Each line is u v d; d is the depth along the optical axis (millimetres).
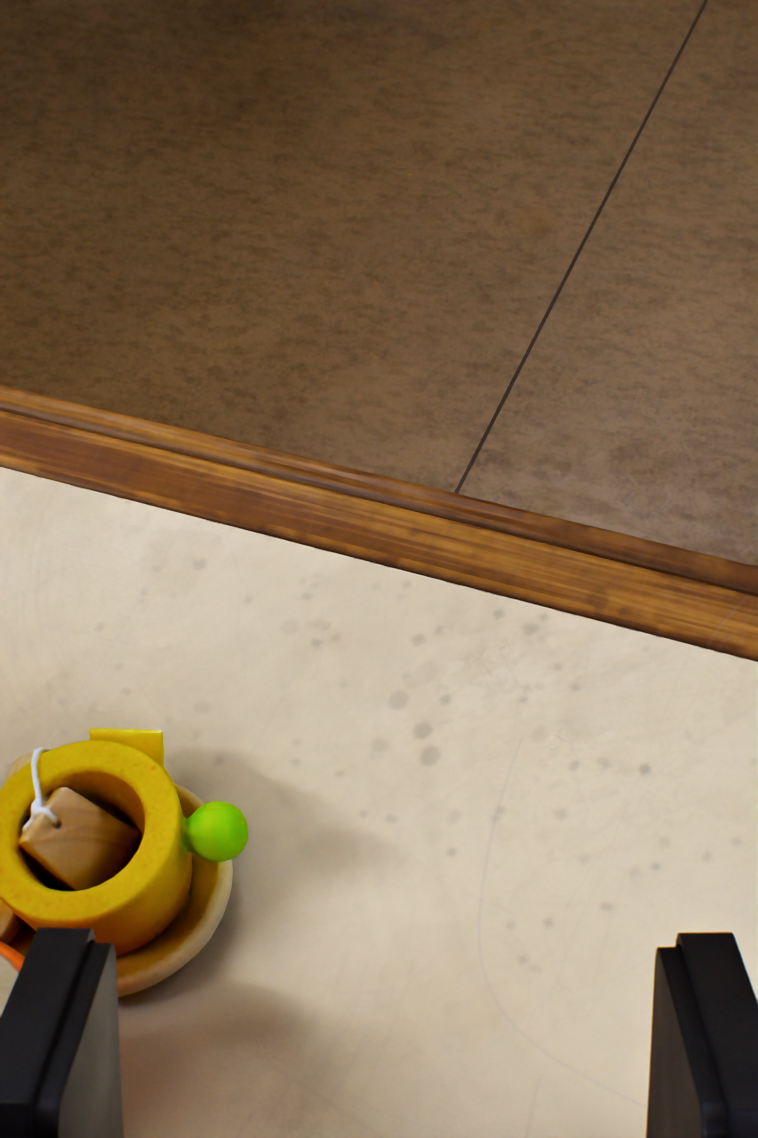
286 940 576
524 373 1672
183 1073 559
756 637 603
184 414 1714
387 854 585
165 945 571
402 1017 557
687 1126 181
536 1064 542
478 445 1639
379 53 1921
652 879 566
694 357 1650
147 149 1904
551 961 558
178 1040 564
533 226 1761
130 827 579
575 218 1757
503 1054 545
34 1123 173
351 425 1675
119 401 1735
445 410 1666
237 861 593
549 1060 542
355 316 1740
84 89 1970
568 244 1742
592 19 1896
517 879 573
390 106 1877
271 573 647
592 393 1648
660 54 1853
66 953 201
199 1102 553
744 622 606
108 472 682
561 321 1696
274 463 679
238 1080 555
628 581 622
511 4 1927
